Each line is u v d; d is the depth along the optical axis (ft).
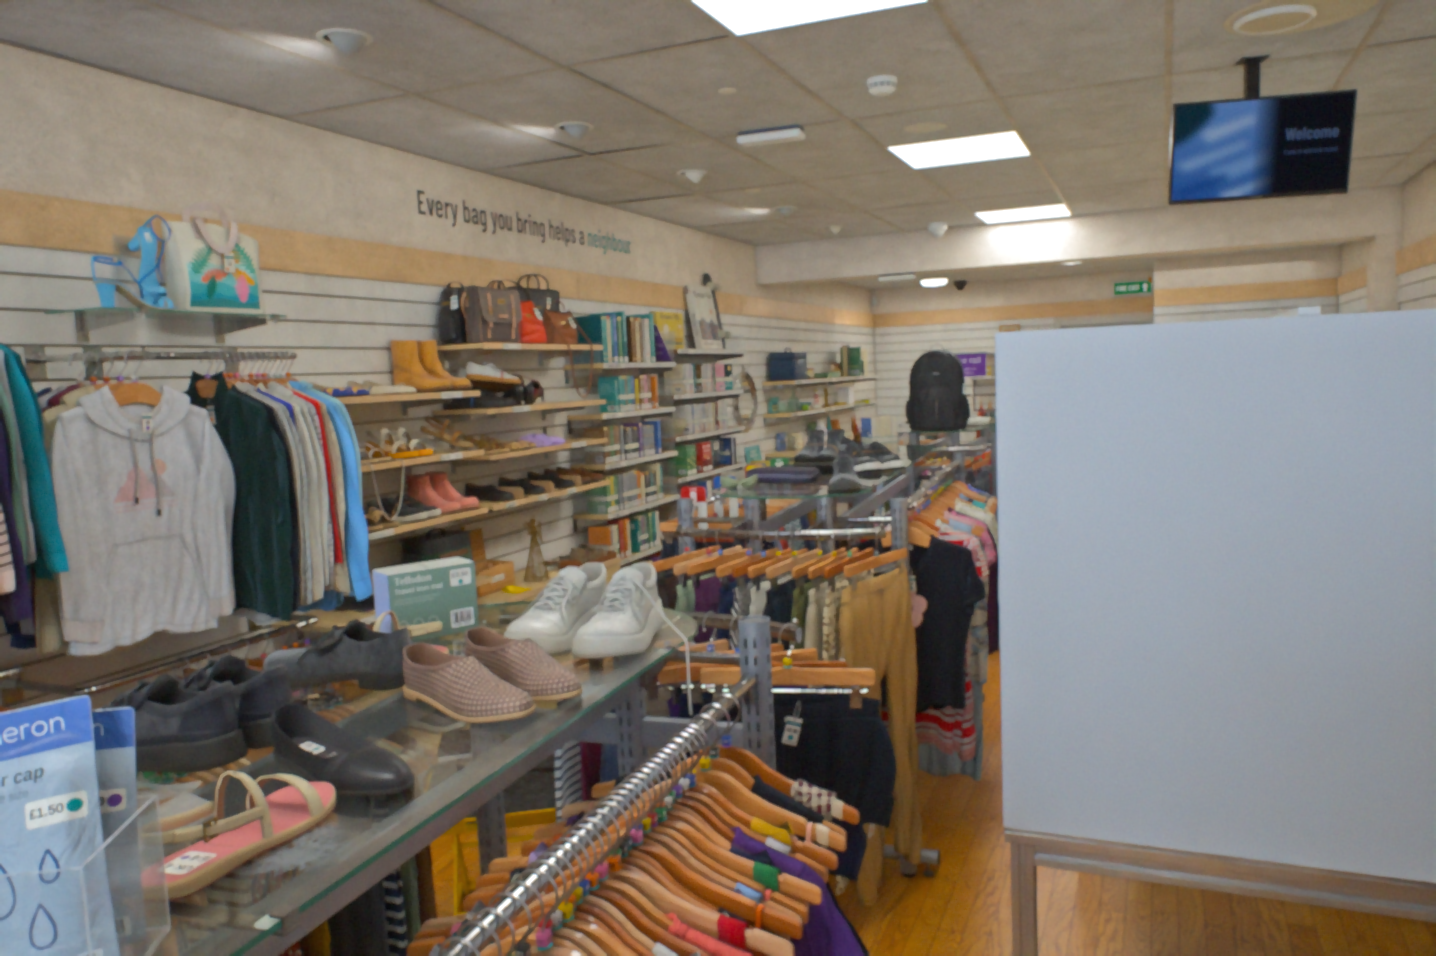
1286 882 6.421
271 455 10.062
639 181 17.562
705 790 5.010
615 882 4.131
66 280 9.997
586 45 10.312
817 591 10.196
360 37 9.655
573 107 12.593
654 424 20.198
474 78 11.227
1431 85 13.327
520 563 17.041
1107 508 6.550
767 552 11.056
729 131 14.217
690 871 4.386
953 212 22.721
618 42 10.266
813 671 6.667
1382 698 6.065
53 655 9.877
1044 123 14.506
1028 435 6.692
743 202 20.124
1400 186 21.450
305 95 11.627
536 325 16.016
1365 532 6.010
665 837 4.538
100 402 8.894
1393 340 5.856
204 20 9.134
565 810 5.380
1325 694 6.179
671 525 12.759
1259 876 6.478
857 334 35.818
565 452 18.328
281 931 2.957
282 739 4.134
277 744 4.174
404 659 4.980
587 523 18.508
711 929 4.093
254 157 12.141
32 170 9.757
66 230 9.958
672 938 3.986
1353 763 6.160
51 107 9.925
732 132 14.282
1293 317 6.037
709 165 16.472
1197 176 11.735
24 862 2.632
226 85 11.126
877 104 13.070
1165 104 13.686
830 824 5.216
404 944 6.233
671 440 20.992
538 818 8.776
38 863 2.632
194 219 10.798
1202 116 11.550
